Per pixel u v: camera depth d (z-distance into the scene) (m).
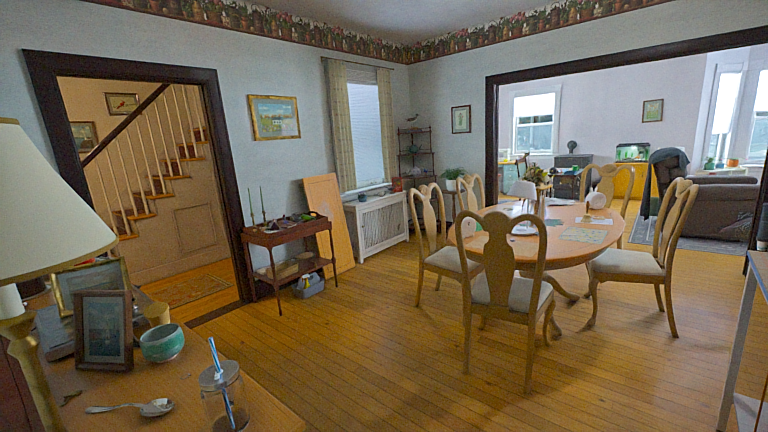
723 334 2.263
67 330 1.022
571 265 1.933
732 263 3.316
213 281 3.795
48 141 2.070
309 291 3.247
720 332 2.286
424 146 4.893
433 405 1.847
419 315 2.779
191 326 2.858
